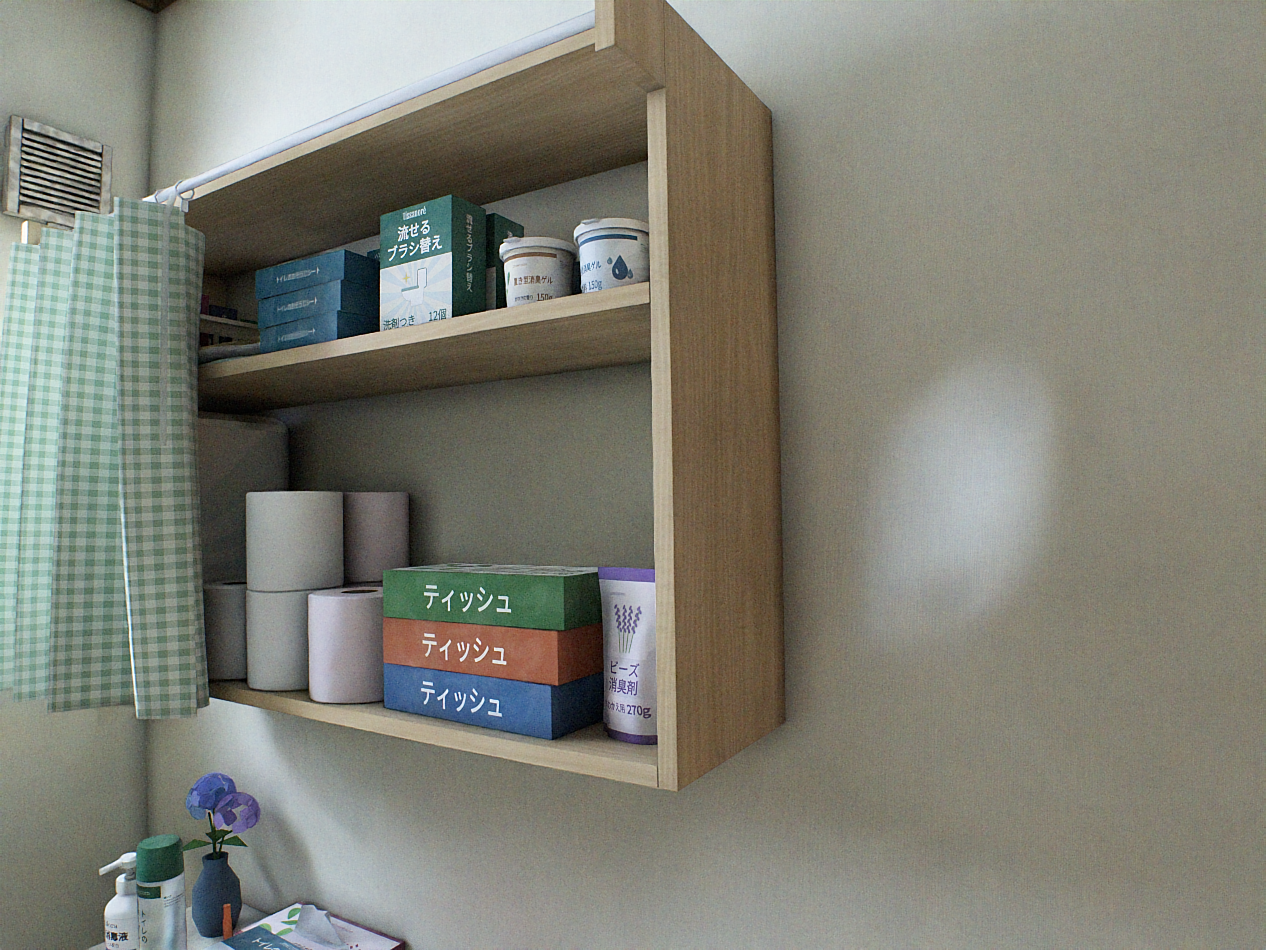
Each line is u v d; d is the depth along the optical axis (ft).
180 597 3.086
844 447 2.800
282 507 3.218
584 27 2.163
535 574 2.614
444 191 3.516
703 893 3.044
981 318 2.573
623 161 3.244
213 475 3.814
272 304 3.242
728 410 2.549
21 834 4.496
